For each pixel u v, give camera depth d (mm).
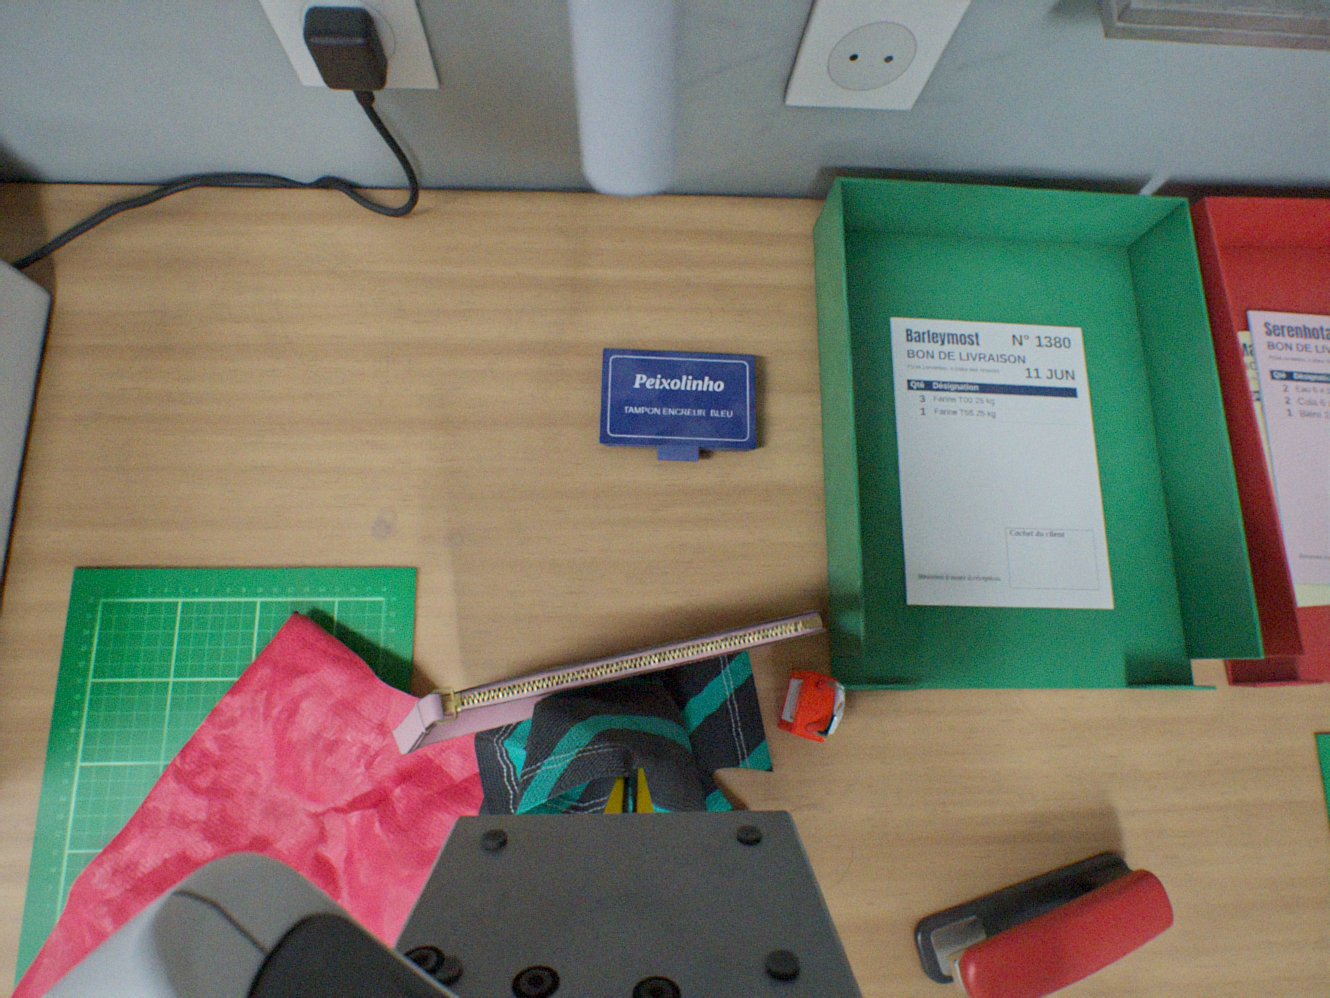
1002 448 519
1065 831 470
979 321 543
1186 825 476
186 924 66
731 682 472
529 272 531
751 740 466
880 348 532
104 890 410
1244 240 563
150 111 463
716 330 530
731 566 494
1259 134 500
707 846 166
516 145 503
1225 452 470
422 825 433
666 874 155
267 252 521
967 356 533
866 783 469
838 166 530
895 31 404
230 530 477
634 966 128
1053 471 518
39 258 500
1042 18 407
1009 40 421
